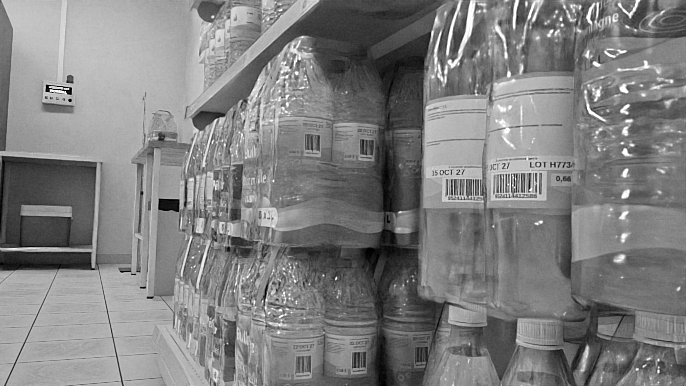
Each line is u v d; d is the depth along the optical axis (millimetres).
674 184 270
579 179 318
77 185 5008
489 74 406
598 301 309
